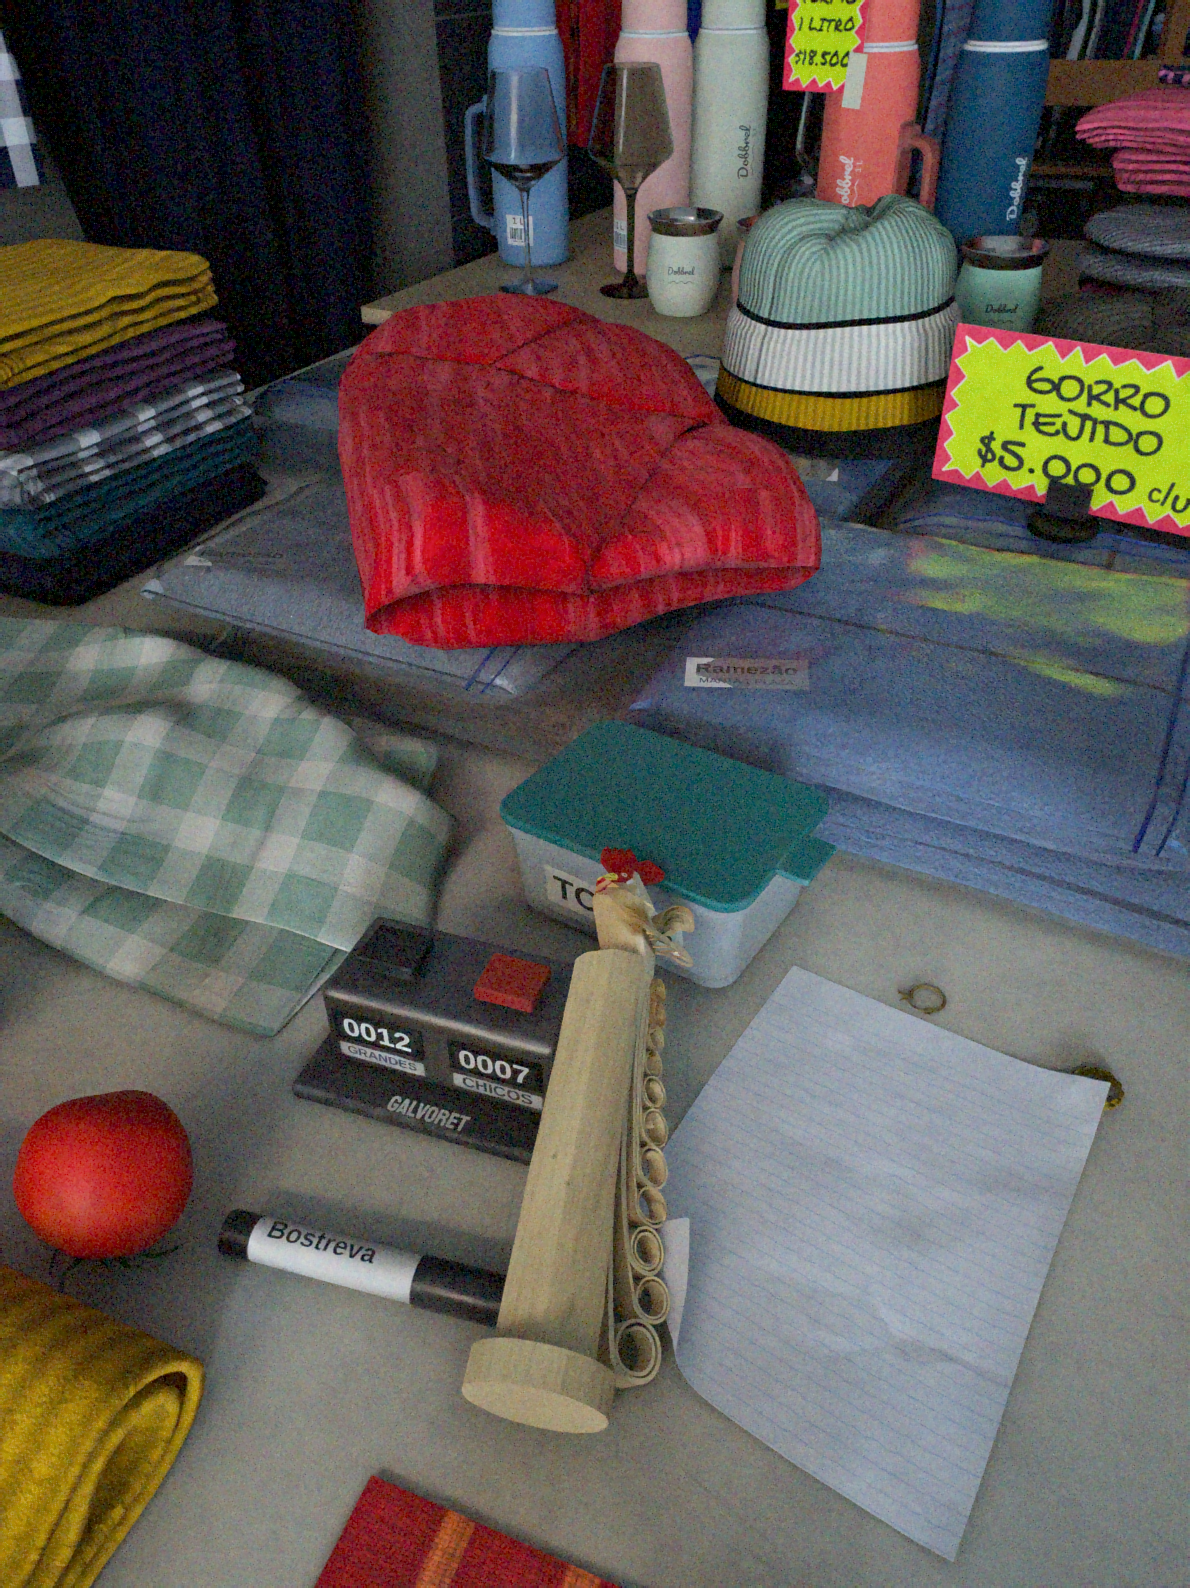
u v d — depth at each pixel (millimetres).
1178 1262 452
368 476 716
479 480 697
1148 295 931
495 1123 496
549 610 697
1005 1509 384
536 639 709
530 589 698
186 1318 438
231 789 630
